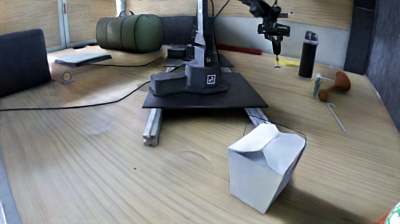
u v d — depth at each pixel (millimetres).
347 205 289
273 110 655
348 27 1256
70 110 624
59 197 299
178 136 507
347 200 299
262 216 291
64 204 287
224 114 623
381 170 357
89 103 680
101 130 518
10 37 671
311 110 660
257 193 286
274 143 294
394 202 268
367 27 1109
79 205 291
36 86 869
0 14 1427
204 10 625
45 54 846
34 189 303
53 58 1621
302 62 977
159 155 435
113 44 1694
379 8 1001
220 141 490
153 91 663
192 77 688
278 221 280
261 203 288
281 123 574
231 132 528
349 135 505
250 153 285
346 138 491
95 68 1166
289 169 252
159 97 640
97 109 637
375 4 1021
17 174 328
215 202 321
